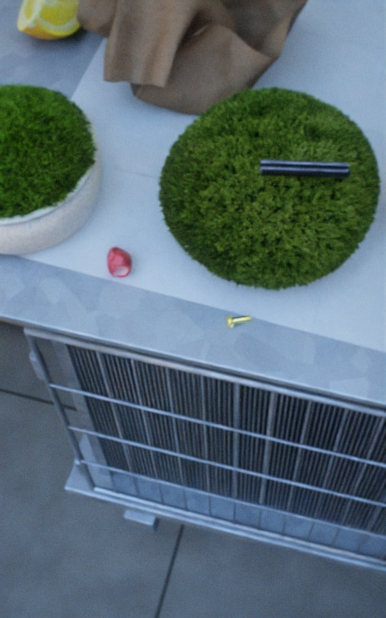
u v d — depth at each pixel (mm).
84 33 643
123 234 544
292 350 497
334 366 491
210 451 935
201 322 510
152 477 1042
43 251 540
